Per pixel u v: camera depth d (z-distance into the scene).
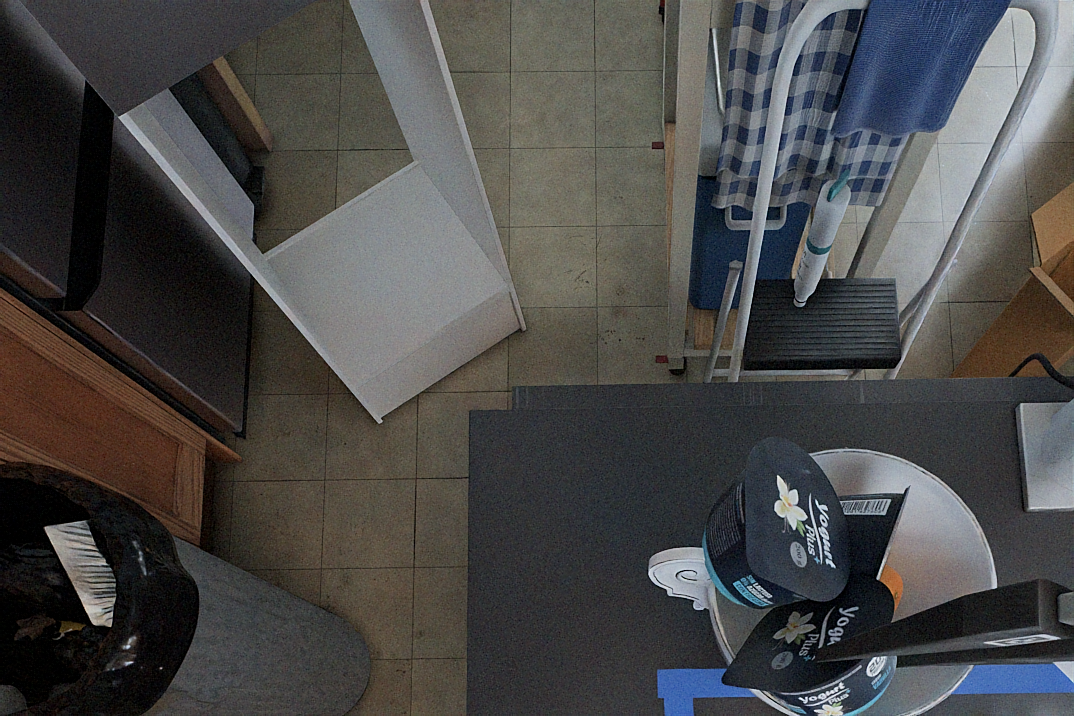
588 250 1.444
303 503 1.377
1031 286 1.036
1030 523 0.478
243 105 1.365
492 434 0.484
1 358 0.878
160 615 0.720
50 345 0.945
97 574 0.741
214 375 1.224
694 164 0.888
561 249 1.443
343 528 1.372
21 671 0.822
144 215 1.059
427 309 1.271
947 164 1.471
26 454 0.905
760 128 0.794
